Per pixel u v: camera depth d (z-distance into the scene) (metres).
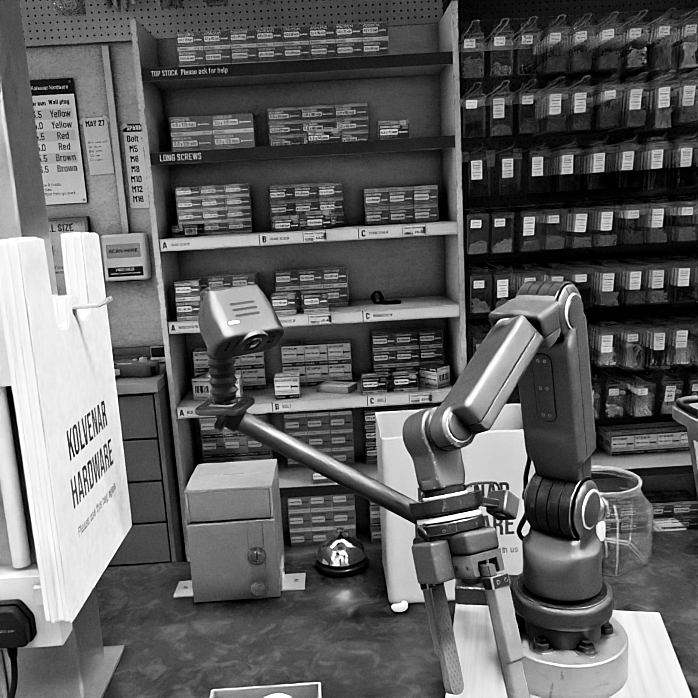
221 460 2.933
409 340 2.817
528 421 0.857
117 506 1.003
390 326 2.954
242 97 2.779
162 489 2.625
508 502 0.764
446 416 0.699
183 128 2.656
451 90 2.542
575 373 0.804
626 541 1.270
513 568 1.105
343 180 2.844
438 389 2.714
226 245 2.578
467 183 2.857
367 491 0.932
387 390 2.744
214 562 1.134
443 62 2.484
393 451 1.066
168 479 2.628
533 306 0.773
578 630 0.852
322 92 2.782
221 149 2.518
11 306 0.746
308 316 2.631
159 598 1.170
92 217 2.866
